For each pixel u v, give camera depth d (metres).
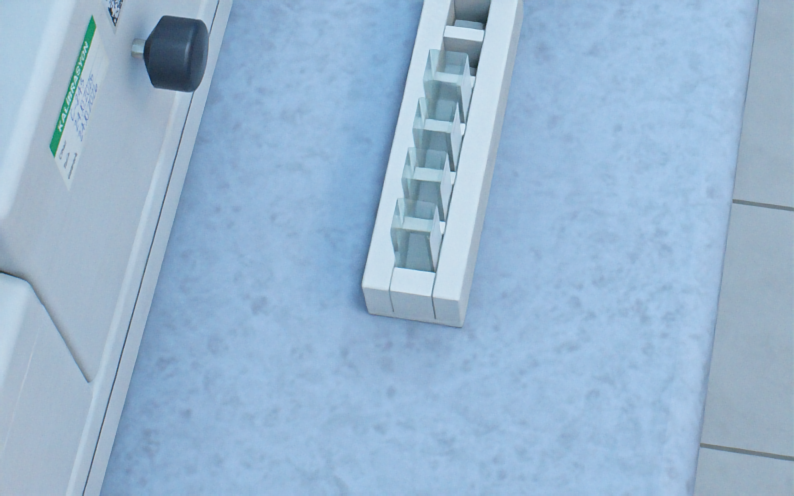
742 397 1.631
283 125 0.755
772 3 1.801
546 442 0.695
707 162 0.744
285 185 0.743
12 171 0.560
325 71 0.765
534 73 0.763
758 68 1.771
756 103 1.755
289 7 0.779
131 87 0.652
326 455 0.695
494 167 0.745
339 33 0.773
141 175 0.675
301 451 0.696
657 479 0.688
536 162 0.745
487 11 0.761
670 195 0.738
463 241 0.705
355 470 0.692
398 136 0.725
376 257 0.703
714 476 1.601
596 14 0.774
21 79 0.572
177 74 0.638
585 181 0.741
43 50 0.577
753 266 1.684
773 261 1.686
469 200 0.712
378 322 0.717
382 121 0.755
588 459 0.692
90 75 0.608
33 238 0.579
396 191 0.715
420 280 0.699
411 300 0.702
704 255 0.727
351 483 0.690
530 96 0.758
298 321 0.718
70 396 0.631
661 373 0.706
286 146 0.751
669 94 0.757
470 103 0.731
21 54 0.576
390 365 0.710
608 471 0.690
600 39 0.769
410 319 0.716
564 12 0.775
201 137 0.753
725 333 1.657
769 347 1.650
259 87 0.763
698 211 0.734
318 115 0.756
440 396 0.704
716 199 0.739
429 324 0.716
